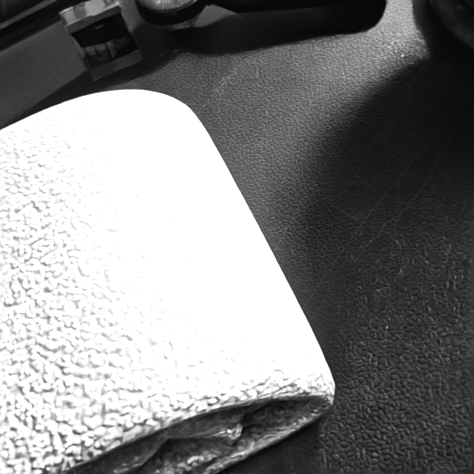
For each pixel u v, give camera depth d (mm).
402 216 290
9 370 230
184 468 234
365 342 263
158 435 224
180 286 238
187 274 242
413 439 240
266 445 244
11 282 249
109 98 300
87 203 258
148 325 226
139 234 250
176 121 298
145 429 210
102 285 237
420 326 262
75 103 299
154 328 226
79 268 242
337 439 245
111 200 259
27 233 258
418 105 321
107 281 237
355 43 353
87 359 222
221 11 392
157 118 295
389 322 265
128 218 254
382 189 300
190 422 227
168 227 255
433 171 299
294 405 245
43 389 222
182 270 242
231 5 369
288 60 358
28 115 378
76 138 280
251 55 366
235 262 250
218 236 257
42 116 296
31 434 216
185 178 274
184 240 252
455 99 318
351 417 248
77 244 248
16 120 378
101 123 286
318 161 316
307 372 230
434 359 254
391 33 351
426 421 242
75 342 227
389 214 292
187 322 229
